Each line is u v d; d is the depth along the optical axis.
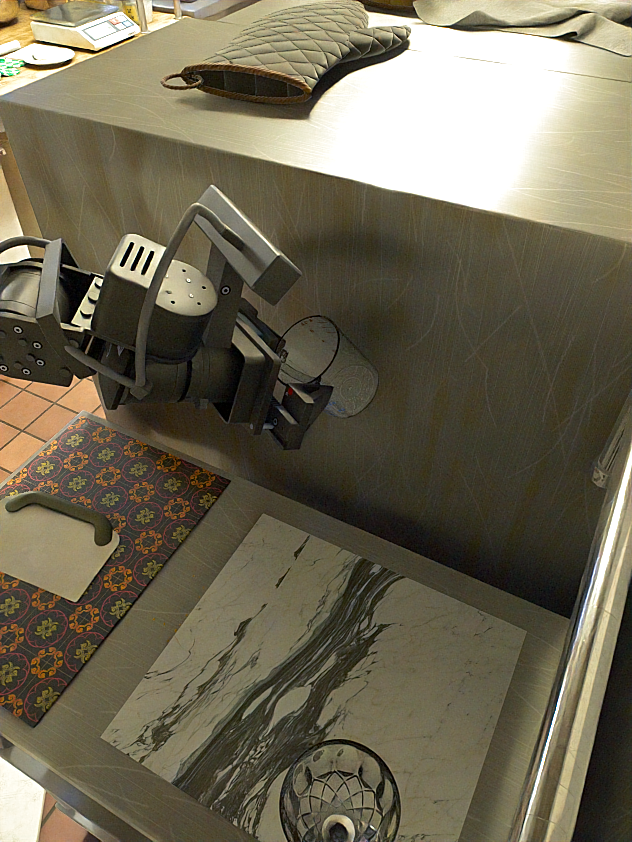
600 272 0.459
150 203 0.632
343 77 0.672
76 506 0.799
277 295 0.434
